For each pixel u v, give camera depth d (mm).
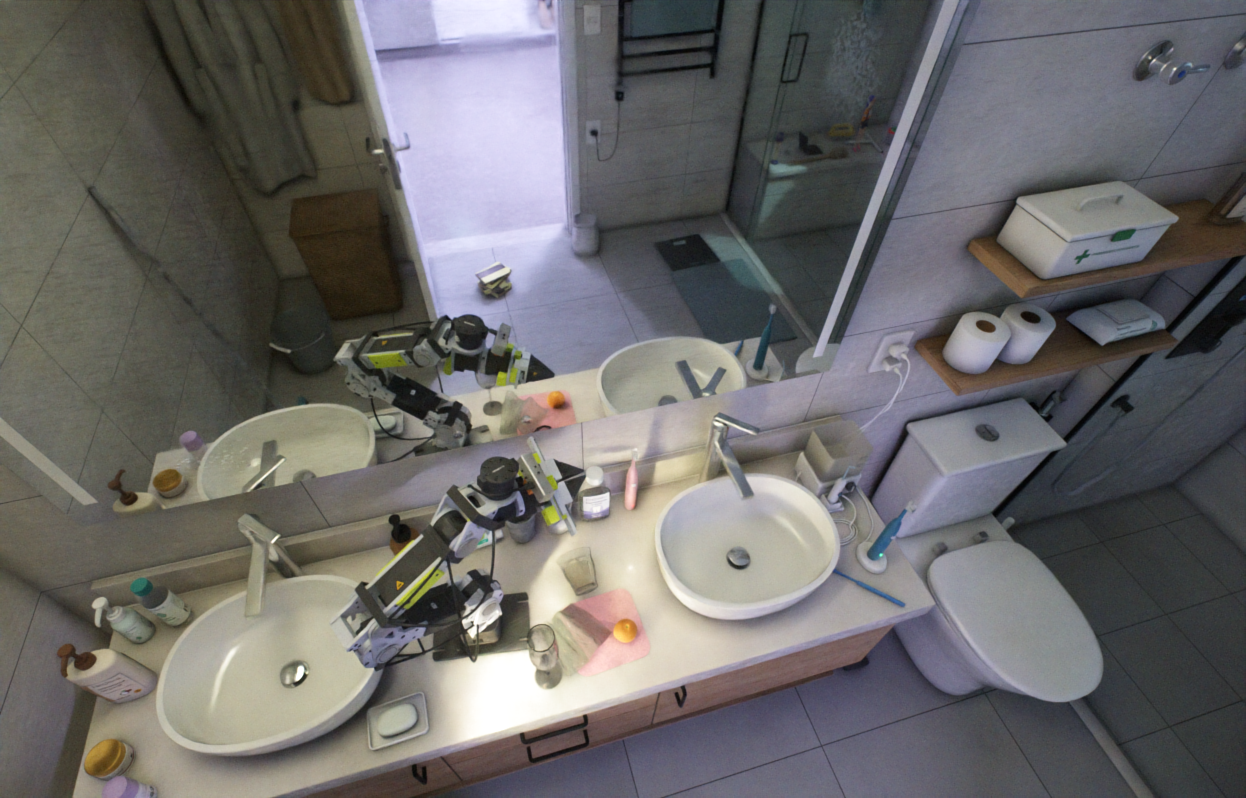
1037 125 1088
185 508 1233
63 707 1301
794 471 1636
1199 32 1033
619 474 1526
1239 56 1082
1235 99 1170
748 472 1634
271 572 1440
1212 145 1247
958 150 1083
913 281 1313
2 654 1180
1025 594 1771
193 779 1168
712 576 1420
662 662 1312
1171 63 1013
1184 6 988
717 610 1274
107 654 1168
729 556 1436
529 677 1291
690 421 1476
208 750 1084
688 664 1310
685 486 1604
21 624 1238
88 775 1171
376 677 1200
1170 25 1008
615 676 1293
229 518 1291
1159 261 1213
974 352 1355
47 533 1182
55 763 1251
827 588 1422
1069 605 1754
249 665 1286
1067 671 1633
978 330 1347
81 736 1334
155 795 1143
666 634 1351
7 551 1190
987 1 894
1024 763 1899
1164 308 1559
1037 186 1201
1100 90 1068
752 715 1985
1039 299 1487
